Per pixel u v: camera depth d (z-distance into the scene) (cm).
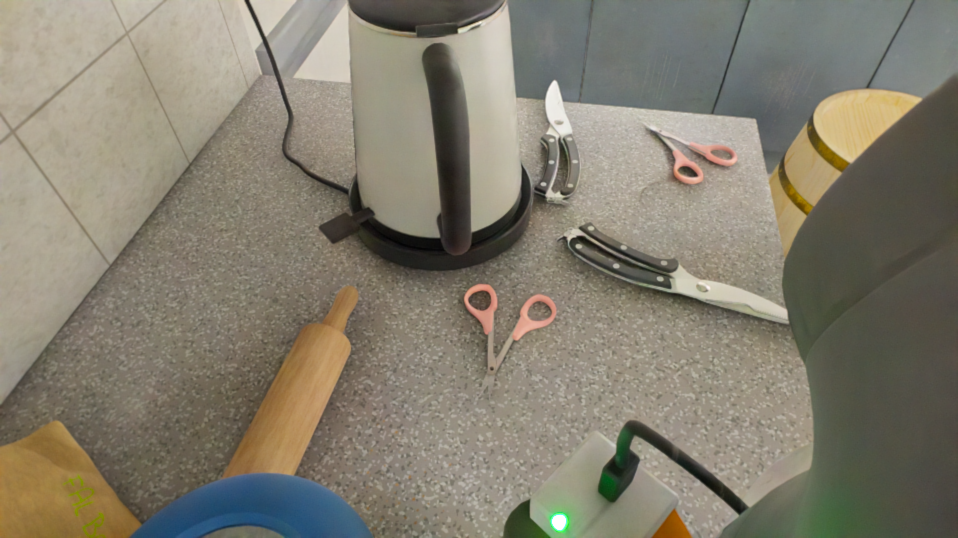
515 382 46.6
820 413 9.2
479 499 40.6
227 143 67.4
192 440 43.7
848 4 150.9
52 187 47.9
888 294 7.8
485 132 47.0
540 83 183.0
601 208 59.5
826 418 8.8
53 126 47.2
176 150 62.3
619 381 46.5
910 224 7.6
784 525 11.5
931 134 7.6
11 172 44.2
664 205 59.7
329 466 42.3
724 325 49.9
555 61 176.7
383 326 50.3
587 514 19.3
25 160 45.2
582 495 19.7
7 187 44.0
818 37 158.2
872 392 7.6
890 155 8.1
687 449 42.8
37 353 48.4
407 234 52.8
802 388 45.9
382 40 41.4
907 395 7.0
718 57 167.0
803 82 168.0
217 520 13.9
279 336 49.7
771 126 179.9
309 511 14.0
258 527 14.0
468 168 40.5
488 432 43.8
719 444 43.0
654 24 163.4
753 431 43.6
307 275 54.2
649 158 64.6
